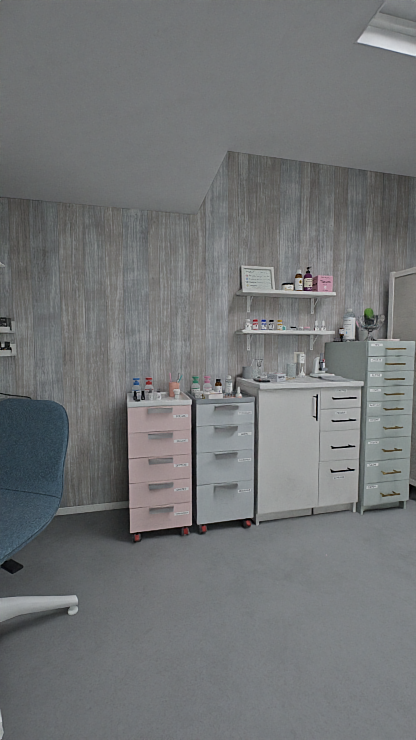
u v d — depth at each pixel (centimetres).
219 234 230.7
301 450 206.4
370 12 134.1
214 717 98.7
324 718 98.3
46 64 106.1
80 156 157.1
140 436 182.9
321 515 217.0
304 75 165.1
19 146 149.2
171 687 107.4
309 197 244.2
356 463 216.3
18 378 207.8
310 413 206.0
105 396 220.7
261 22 92.5
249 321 229.4
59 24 93.0
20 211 201.6
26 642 123.9
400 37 151.7
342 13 134.5
